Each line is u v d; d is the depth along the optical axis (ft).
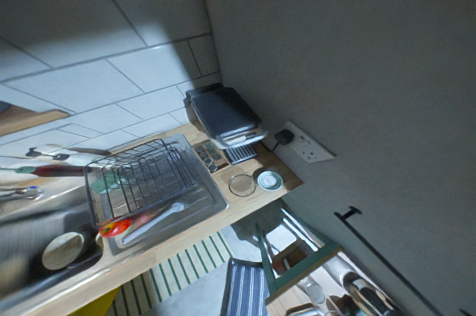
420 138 0.354
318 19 0.368
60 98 0.837
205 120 0.742
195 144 1.558
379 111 0.391
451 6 0.214
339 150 0.627
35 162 1.211
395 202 0.556
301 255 2.130
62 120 0.989
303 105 0.629
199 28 0.827
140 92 1.042
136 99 1.083
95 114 1.042
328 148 0.681
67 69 0.727
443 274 0.596
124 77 0.892
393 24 0.271
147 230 1.149
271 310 1.243
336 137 0.590
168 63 0.936
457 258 0.490
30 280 1.215
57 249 1.394
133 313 2.791
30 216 1.420
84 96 0.889
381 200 0.613
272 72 0.657
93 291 0.958
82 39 0.651
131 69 0.866
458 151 0.312
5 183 1.280
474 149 0.290
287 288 1.322
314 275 1.355
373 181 0.580
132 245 1.090
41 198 1.286
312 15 0.373
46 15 0.546
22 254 1.270
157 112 1.318
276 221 3.572
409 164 0.417
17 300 1.073
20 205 1.259
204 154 1.378
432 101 0.295
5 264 1.170
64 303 0.932
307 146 0.792
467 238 0.418
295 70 0.539
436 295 0.736
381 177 0.533
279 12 0.442
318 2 0.345
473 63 0.230
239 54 0.790
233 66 0.947
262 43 0.589
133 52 0.791
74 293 0.956
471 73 0.237
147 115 1.295
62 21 0.577
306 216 2.287
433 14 0.231
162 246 1.080
